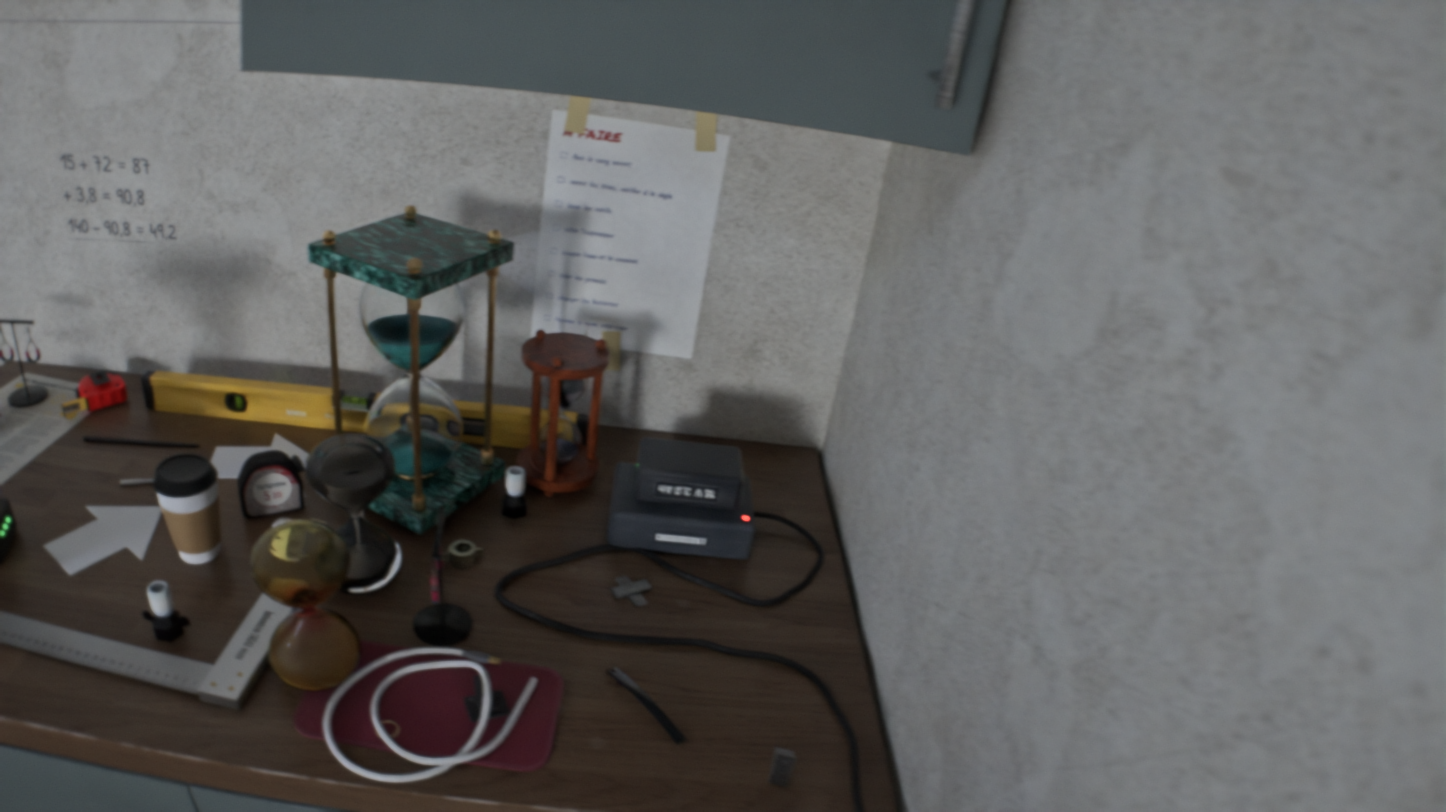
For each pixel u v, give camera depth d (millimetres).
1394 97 279
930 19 648
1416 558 260
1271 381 353
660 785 721
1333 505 307
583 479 1052
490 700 734
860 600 973
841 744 789
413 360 845
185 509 797
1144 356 462
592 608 898
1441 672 241
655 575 959
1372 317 293
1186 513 409
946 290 802
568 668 821
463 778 692
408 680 768
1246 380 371
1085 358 530
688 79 665
